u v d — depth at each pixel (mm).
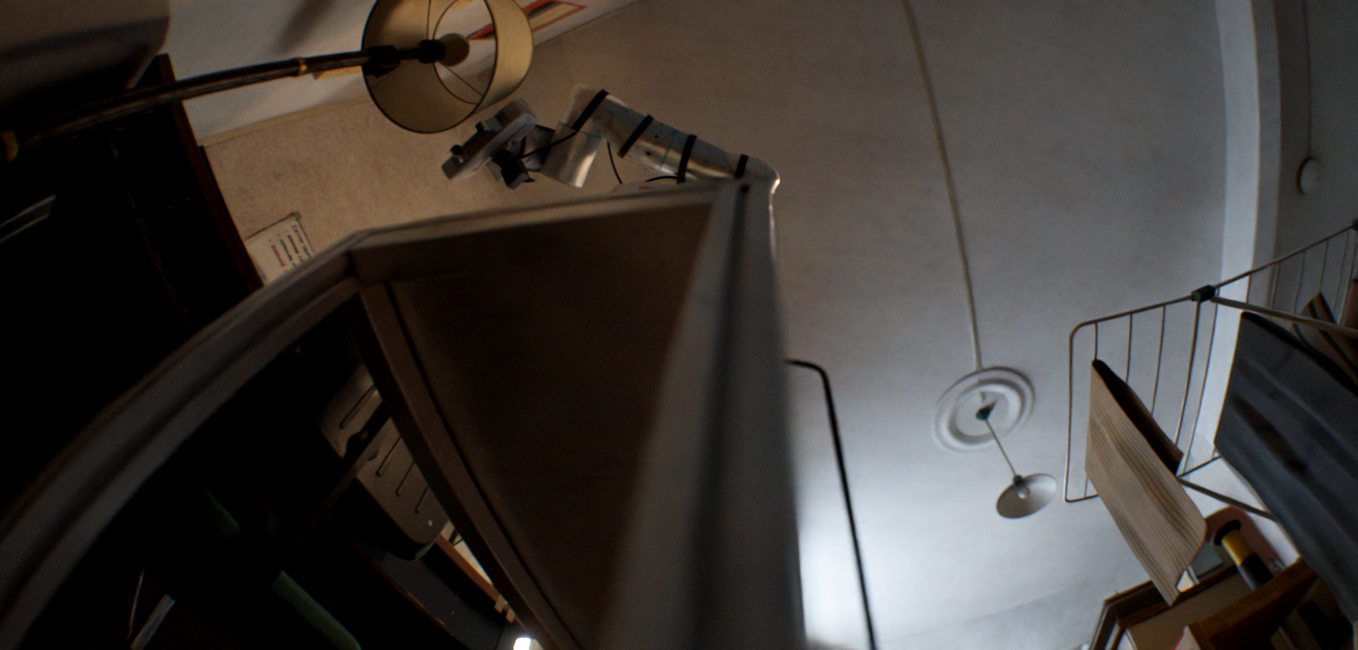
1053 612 3861
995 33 2075
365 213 1287
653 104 2219
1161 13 1973
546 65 2123
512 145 917
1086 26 2035
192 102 563
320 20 654
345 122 1248
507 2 761
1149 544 694
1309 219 2431
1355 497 466
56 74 200
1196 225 2468
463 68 1765
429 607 639
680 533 108
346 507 489
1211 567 1108
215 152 783
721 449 143
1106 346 2813
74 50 206
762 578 96
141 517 311
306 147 1084
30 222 305
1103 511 3525
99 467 120
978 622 4084
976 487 3292
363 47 664
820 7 2044
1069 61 2115
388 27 701
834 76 2176
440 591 676
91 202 406
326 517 534
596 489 527
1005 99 2207
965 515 3421
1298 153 2239
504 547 558
